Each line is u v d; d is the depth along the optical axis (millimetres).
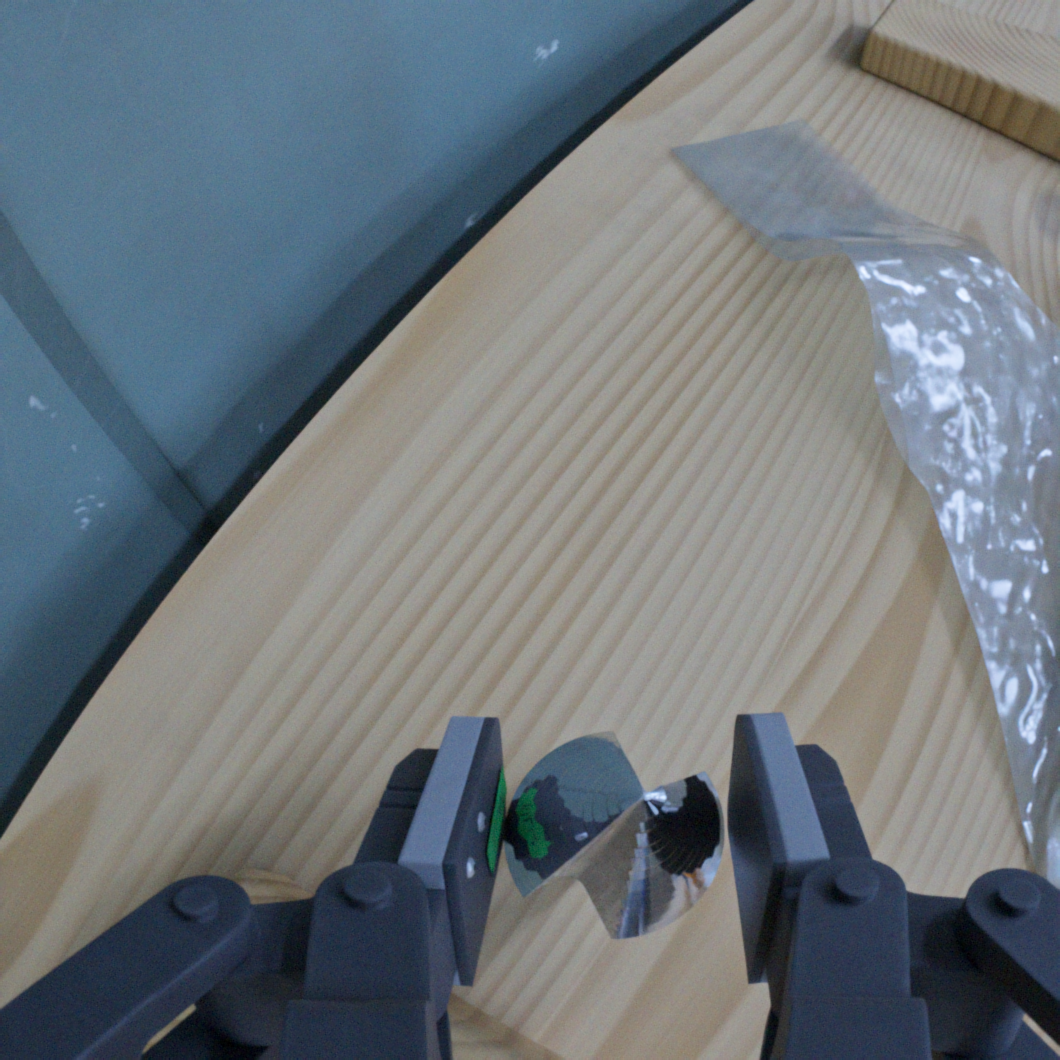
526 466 185
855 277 207
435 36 220
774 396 190
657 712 159
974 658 157
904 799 146
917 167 231
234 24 155
